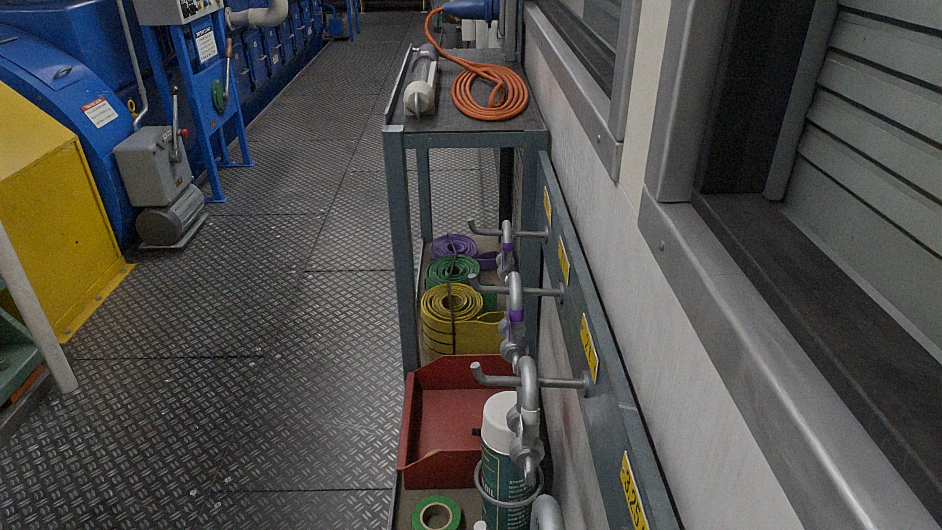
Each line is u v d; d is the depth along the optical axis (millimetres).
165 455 1482
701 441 285
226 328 1928
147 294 2104
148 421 1581
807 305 227
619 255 431
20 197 1749
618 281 435
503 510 692
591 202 524
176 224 2287
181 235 2398
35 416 1602
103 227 2147
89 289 2055
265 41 4189
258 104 4065
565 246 558
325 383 1699
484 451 665
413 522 731
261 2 3890
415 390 947
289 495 1376
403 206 794
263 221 2585
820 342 209
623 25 388
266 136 3551
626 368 417
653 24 343
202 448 1499
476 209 2661
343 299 2062
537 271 853
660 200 327
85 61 2245
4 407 1566
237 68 3629
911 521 159
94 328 1937
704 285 263
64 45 2205
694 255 280
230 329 1923
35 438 1535
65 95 2066
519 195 1087
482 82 949
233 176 3025
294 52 4940
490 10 1048
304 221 2580
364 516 1326
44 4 2194
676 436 319
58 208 1911
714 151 302
